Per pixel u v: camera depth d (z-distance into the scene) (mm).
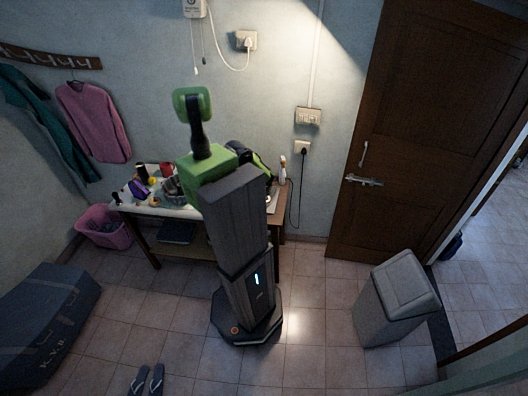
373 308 1498
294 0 1026
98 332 1407
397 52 1066
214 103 1395
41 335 1087
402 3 905
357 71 1291
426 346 1805
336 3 1042
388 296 1343
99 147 1487
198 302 1768
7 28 999
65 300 1243
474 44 982
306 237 2339
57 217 1604
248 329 1405
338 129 1553
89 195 1889
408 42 1022
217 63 1226
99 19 979
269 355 1594
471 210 1851
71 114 1268
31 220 1389
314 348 1683
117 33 1036
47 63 1087
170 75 1246
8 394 1086
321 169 1781
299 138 1595
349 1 1035
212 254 1812
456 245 2301
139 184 1350
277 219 1489
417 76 1129
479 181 1563
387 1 907
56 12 952
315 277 2123
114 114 1312
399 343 1799
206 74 1265
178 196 1340
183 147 1606
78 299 1357
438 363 1686
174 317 1642
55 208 1579
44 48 1051
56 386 1130
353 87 1357
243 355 1560
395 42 1027
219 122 1489
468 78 1098
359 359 1671
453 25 946
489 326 1996
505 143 1345
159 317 1614
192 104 636
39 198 1435
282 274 2089
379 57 1083
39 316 1134
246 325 1362
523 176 4527
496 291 2299
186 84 1295
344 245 2136
